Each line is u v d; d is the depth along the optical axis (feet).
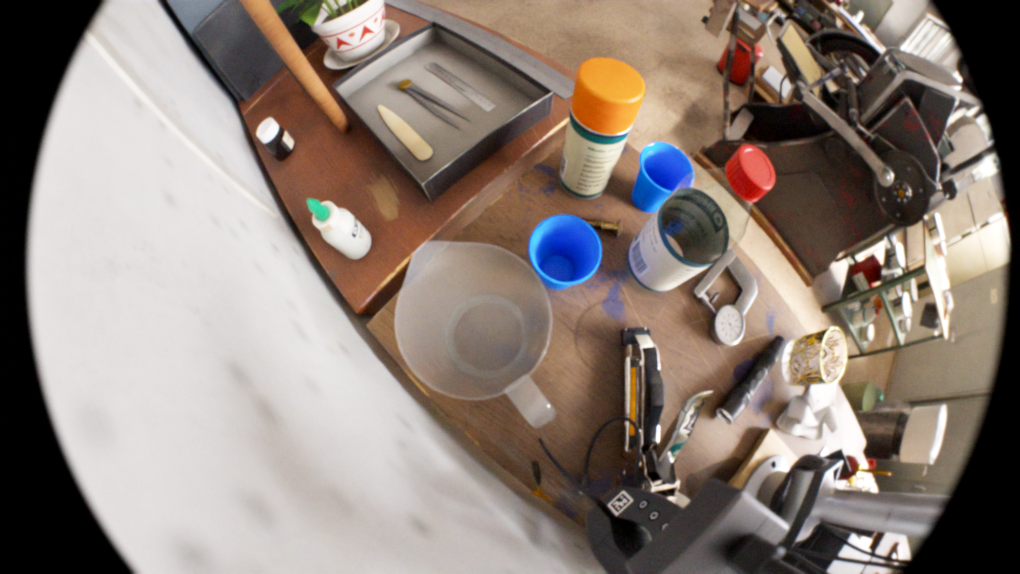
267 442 0.369
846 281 3.885
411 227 1.427
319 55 1.839
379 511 0.468
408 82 1.627
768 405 1.179
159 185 0.409
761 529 0.178
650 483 0.800
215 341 0.414
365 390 0.941
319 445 0.503
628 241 1.404
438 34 1.729
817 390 1.167
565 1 6.402
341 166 1.526
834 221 3.165
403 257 1.391
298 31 1.686
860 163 2.188
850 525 0.331
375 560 0.324
